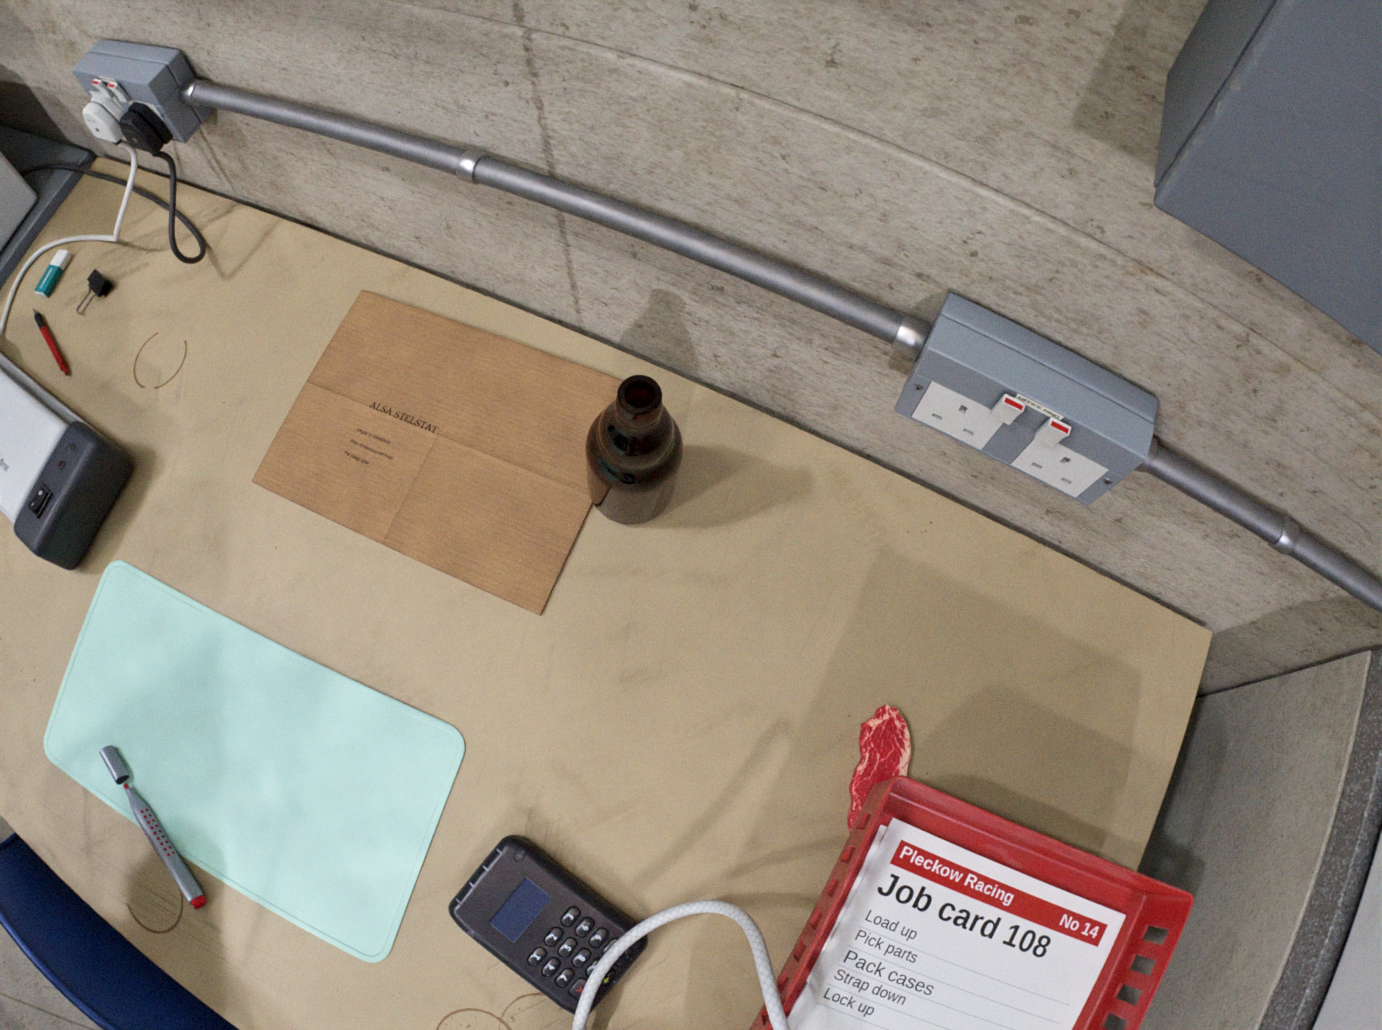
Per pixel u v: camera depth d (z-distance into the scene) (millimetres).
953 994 505
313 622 662
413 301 754
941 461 664
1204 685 790
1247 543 526
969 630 660
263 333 747
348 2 445
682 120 444
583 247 622
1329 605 526
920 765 627
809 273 526
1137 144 306
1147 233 348
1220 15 201
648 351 735
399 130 571
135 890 584
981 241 421
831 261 503
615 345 754
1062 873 534
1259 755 636
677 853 609
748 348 651
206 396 728
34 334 759
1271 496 465
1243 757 662
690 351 700
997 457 521
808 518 689
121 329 755
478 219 650
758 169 456
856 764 628
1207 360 400
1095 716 636
